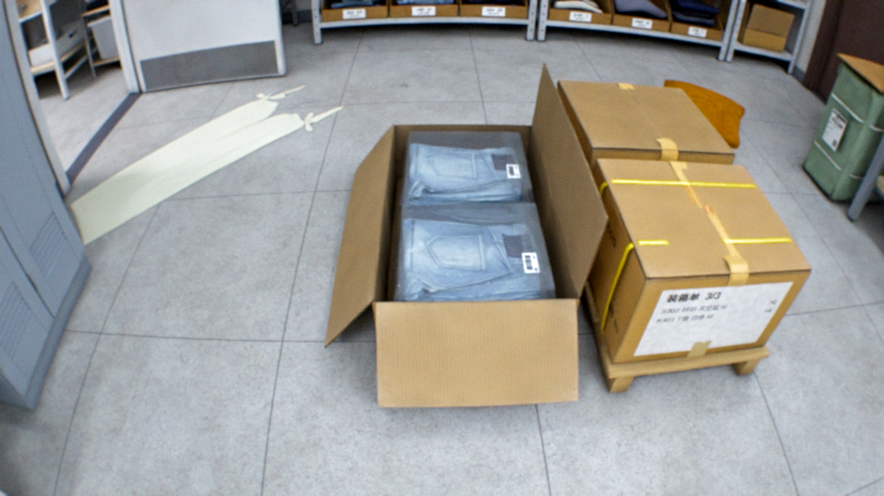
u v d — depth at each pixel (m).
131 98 2.198
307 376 1.146
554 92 1.313
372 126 1.947
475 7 2.545
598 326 1.242
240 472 0.948
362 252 1.223
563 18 2.618
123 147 1.845
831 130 1.705
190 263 1.378
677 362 1.121
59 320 1.123
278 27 2.107
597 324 1.250
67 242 1.169
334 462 0.996
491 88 2.224
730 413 1.111
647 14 2.677
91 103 2.200
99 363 1.086
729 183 1.171
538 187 1.494
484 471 1.007
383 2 2.706
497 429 1.082
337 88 2.186
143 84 2.192
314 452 1.008
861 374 1.176
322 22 2.509
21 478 0.778
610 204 1.113
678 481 0.987
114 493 0.841
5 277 0.857
